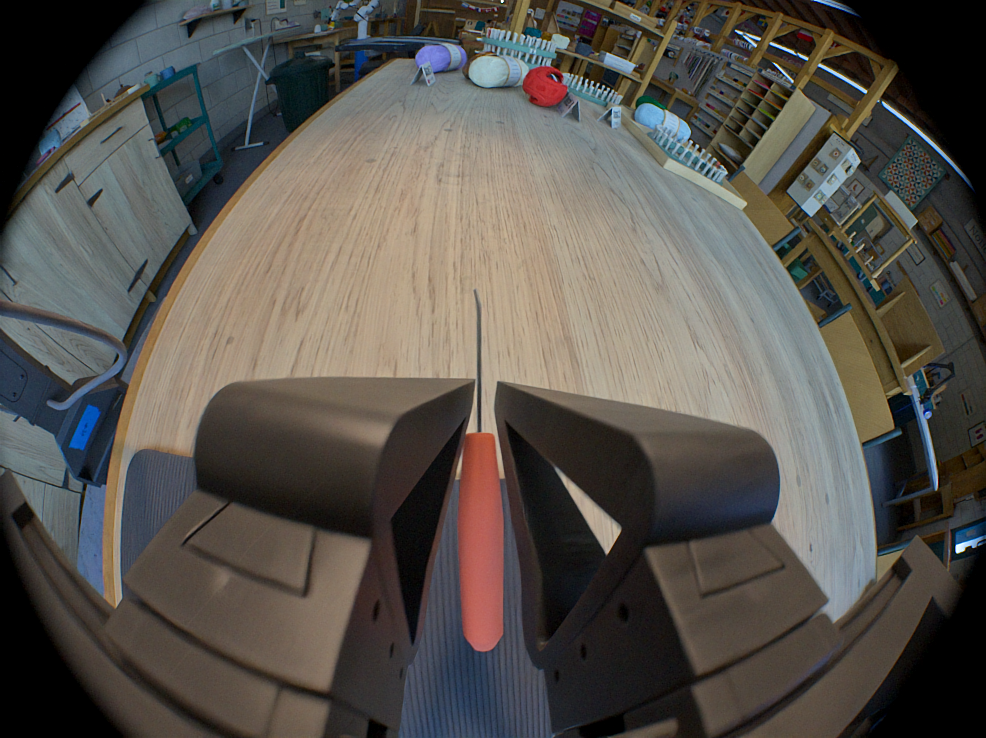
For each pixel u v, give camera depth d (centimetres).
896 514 138.3
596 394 18.5
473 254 21.6
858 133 213.2
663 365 20.9
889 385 71.5
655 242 28.8
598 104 61.4
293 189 21.8
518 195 26.7
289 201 21.0
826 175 112.1
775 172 162.5
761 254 39.7
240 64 106.2
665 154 43.0
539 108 45.1
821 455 22.1
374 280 18.9
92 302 45.6
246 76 121.6
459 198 24.6
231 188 121.8
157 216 70.6
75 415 8.7
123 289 61.3
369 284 18.6
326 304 17.4
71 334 37.0
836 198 272.6
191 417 12.4
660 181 39.6
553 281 22.1
